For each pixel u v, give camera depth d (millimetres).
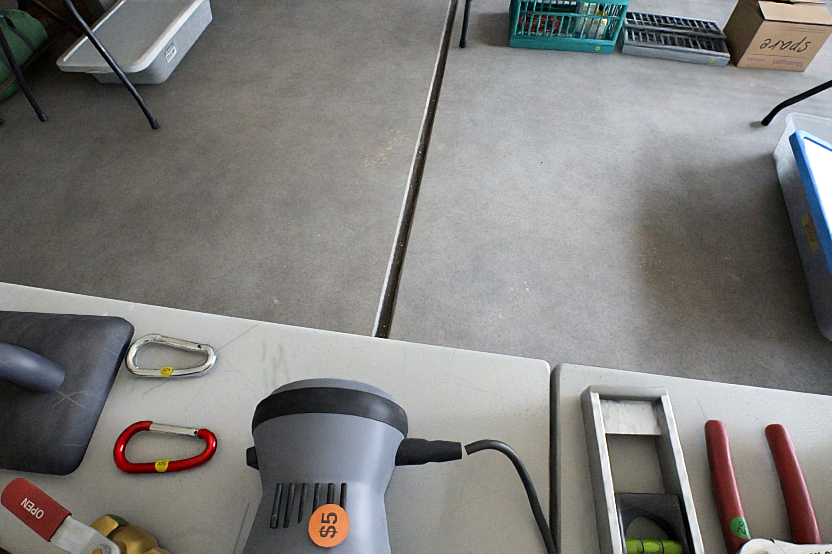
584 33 1996
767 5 1721
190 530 294
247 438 328
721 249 1323
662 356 1137
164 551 274
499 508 299
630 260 1306
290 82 1837
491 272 1291
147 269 1318
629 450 318
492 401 341
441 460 270
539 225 1386
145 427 326
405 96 1766
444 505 301
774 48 1779
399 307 1232
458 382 350
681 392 341
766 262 1294
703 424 327
